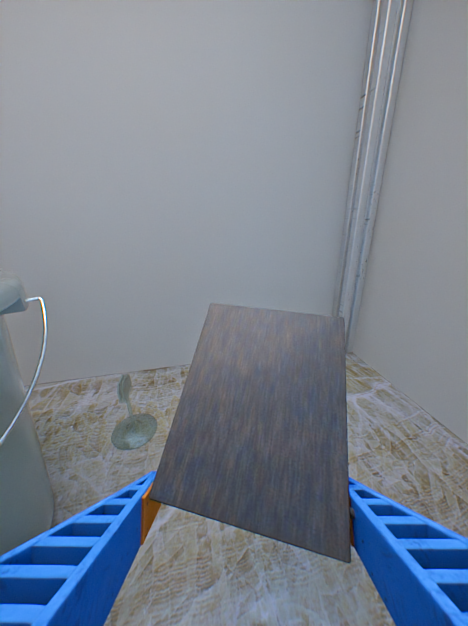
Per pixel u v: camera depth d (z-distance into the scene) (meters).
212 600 0.213
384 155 0.426
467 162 0.310
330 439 0.100
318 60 0.392
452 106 0.320
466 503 0.276
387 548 0.068
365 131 0.418
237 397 0.114
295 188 0.457
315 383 0.113
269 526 0.088
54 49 0.334
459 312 0.336
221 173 0.426
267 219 0.468
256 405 0.111
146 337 0.511
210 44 0.362
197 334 0.530
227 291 0.506
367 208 0.464
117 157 0.391
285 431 0.104
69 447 0.362
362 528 0.083
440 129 0.337
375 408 0.412
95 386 0.492
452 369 0.353
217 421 0.110
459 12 0.302
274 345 0.126
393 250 0.433
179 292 0.489
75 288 0.451
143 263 0.456
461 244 0.326
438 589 0.054
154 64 0.358
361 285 0.513
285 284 0.524
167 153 0.401
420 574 0.057
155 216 0.431
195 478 0.099
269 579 0.224
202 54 0.364
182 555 0.242
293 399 0.111
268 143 0.422
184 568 0.233
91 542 0.070
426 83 0.349
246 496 0.094
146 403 0.442
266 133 0.416
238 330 0.134
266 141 0.420
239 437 0.105
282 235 0.485
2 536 0.193
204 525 0.265
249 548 0.246
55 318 0.463
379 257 0.466
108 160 0.390
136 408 0.431
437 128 0.341
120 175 0.400
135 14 0.336
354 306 0.530
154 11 0.338
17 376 0.222
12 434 0.202
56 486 0.309
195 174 0.419
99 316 0.477
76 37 0.334
